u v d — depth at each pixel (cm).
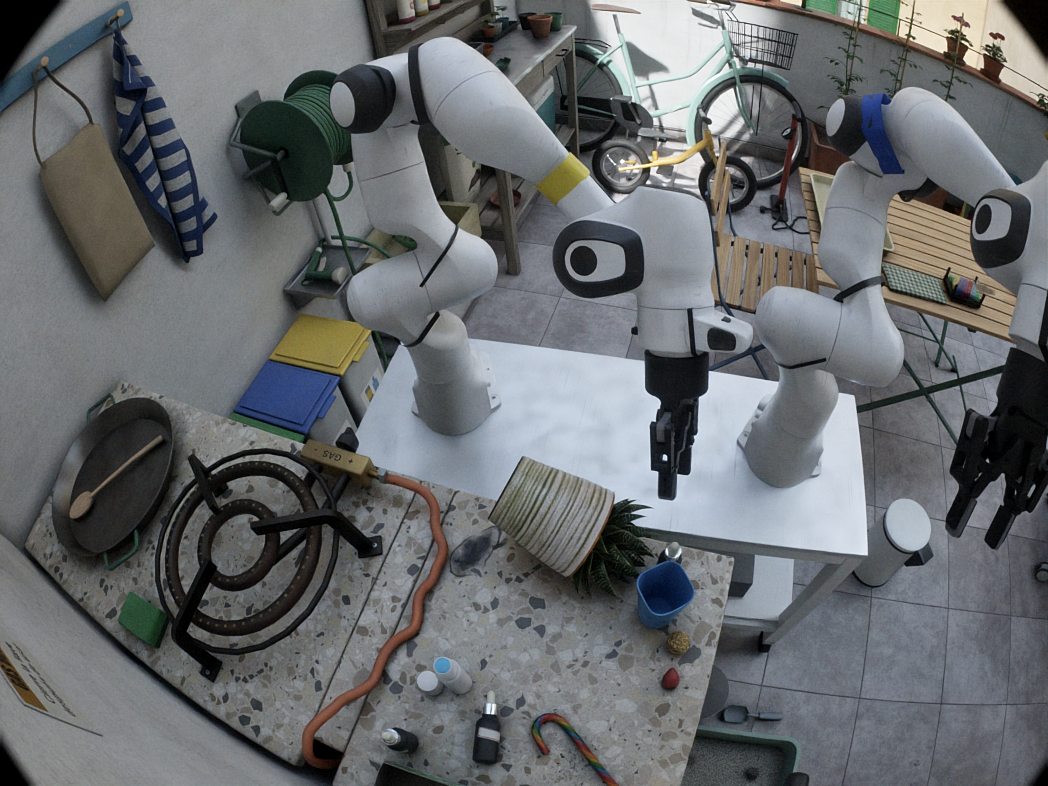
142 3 79.2
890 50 215.3
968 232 145.5
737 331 56.9
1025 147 207.7
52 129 72.5
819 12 226.6
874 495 170.1
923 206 154.0
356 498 89.0
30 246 77.7
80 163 79.9
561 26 240.7
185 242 120.9
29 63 56.9
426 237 84.2
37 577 73.0
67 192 78.9
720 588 75.5
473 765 63.2
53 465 95.4
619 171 273.1
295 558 82.9
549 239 263.3
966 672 125.6
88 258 90.4
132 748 31.1
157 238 115.6
